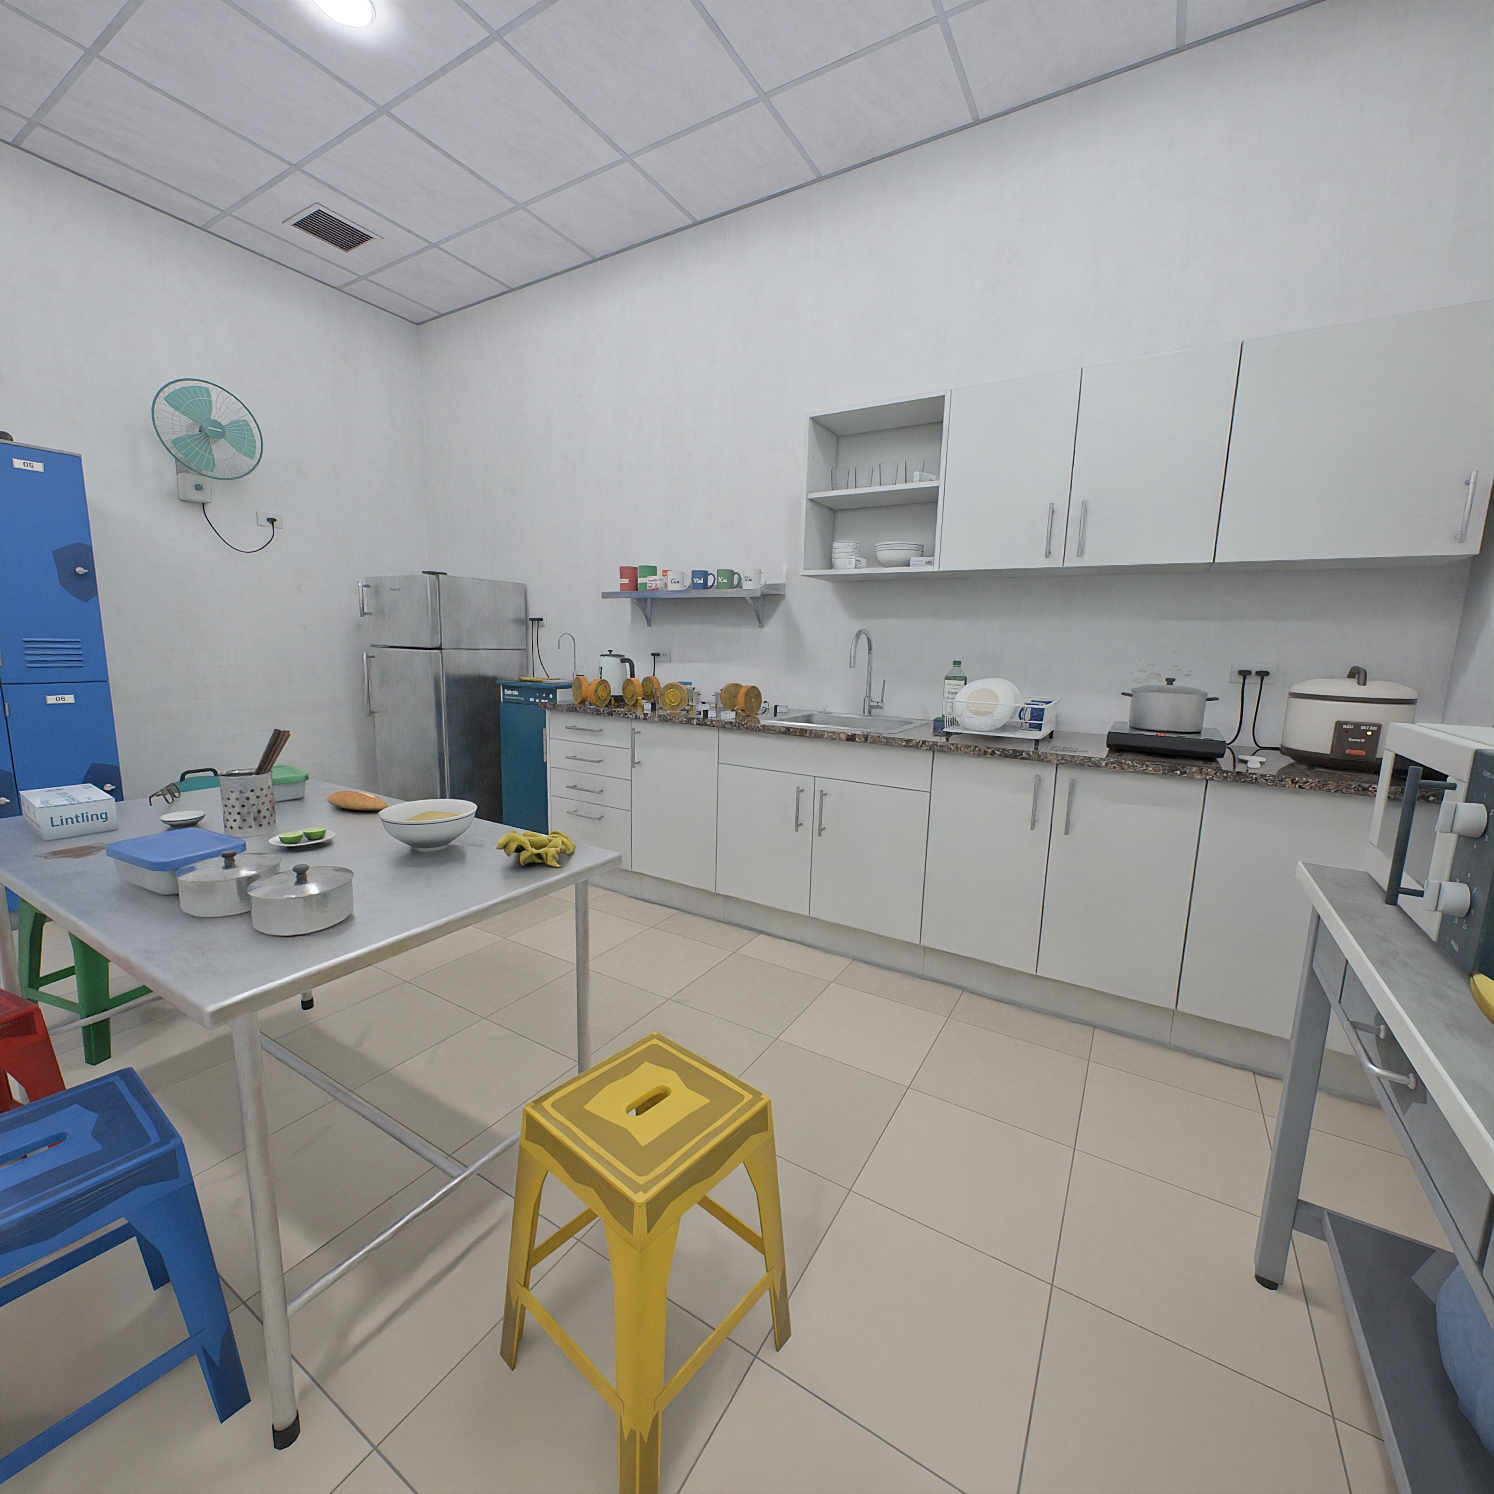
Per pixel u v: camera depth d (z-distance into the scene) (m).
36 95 2.366
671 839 2.791
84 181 2.798
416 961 2.386
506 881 1.206
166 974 0.854
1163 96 2.110
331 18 2.033
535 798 3.479
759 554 3.047
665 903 2.936
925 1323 1.158
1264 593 2.131
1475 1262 0.567
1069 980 2.044
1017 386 2.152
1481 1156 0.512
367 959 0.939
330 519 3.751
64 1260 1.070
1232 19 1.966
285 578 3.590
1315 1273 1.271
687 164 2.625
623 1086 1.072
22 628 2.467
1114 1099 1.749
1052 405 2.107
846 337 2.721
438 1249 1.273
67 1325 1.118
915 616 2.714
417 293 3.678
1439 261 1.847
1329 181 1.940
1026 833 2.056
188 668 3.269
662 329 3.168
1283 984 1.767
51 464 2.487
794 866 2.499
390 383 3.956
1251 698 2.181
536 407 3.642
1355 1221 1.151
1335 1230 1.132
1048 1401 1.043
